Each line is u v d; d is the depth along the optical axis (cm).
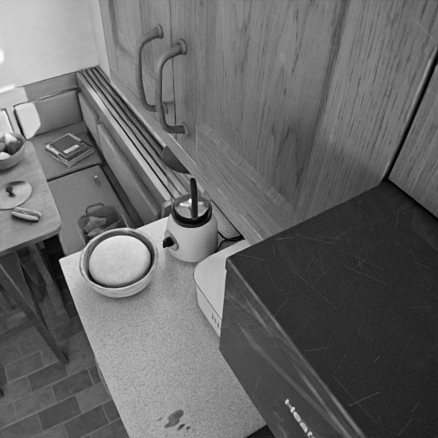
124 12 59.9
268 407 23.7
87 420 162.8
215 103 44.1
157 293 109.5
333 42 25.7
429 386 15.4
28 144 187.9
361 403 15.0
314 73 28.5
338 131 27.9
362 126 25.6
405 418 14.5
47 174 213.0
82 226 173.0
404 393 15.2
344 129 27.3
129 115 182.6
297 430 20.4
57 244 237.0
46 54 206.2
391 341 17.0
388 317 17.9
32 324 154.5
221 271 93.3
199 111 49.1
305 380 17.2
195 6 39.2
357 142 26.6
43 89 215.3
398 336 17.2
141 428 83.0
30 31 192.7
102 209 174.3
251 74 35.4
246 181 44.4
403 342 17.0
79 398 169.9
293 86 30.9
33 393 170.3
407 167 23.4
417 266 20.2
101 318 103.3
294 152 34.8
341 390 15.4
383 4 20.1
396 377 15.8
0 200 155.8
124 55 68.5
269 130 36.4
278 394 21.1
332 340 17.1
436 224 22.5
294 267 20.2
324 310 18.3
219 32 37.3
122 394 88.6
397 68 21.2
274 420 23.6
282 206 39.7
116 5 62.2
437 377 15.7
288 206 39.2
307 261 20.4
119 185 213.1
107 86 205.2
